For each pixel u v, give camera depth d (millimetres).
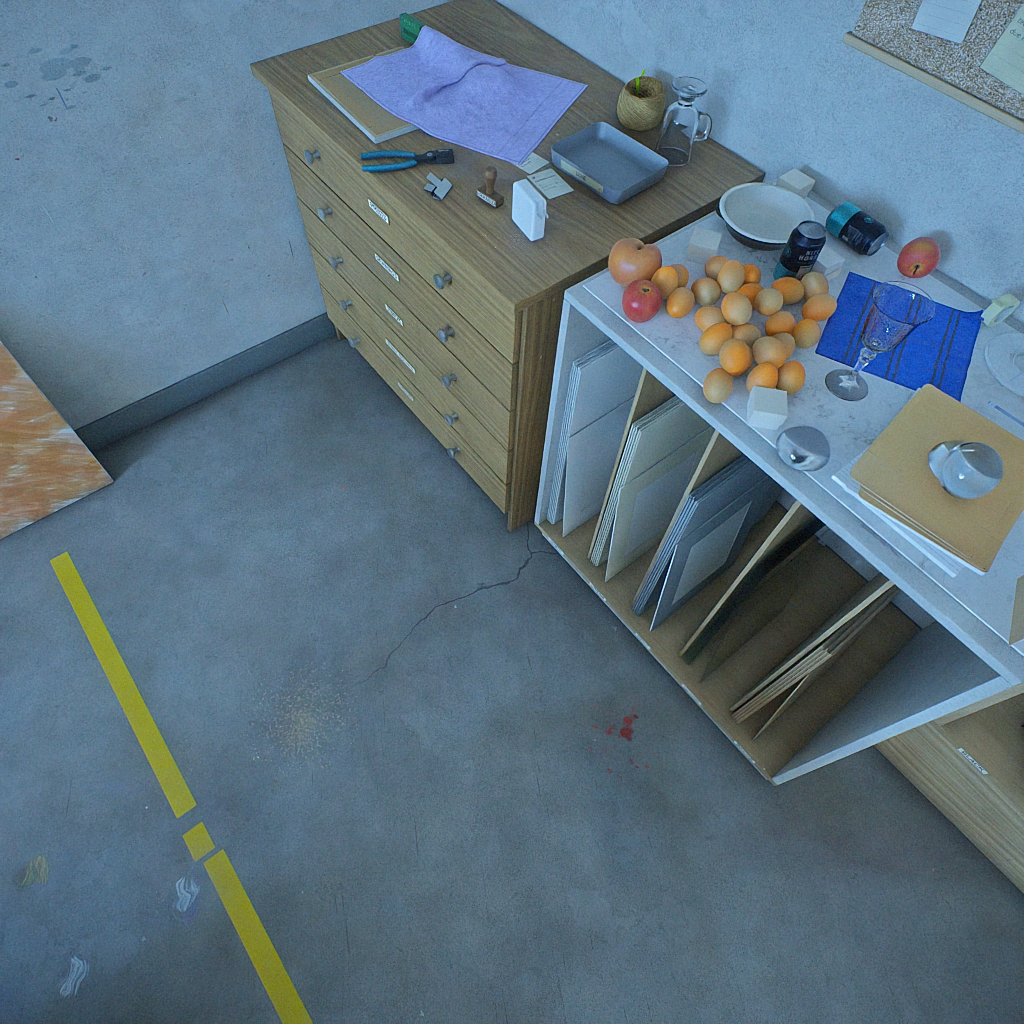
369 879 1475
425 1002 1365
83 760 1580
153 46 1424
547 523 1843
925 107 1108
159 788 1555
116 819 1518
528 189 1203
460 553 1898
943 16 1014
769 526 1864
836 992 1399
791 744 1559
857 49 1129
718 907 1471
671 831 1546
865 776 1624
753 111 1351
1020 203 1073
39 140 1414
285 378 2209
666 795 1586
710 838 1541
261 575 1841
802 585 1773
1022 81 980
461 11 1712
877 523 931
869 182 1243
